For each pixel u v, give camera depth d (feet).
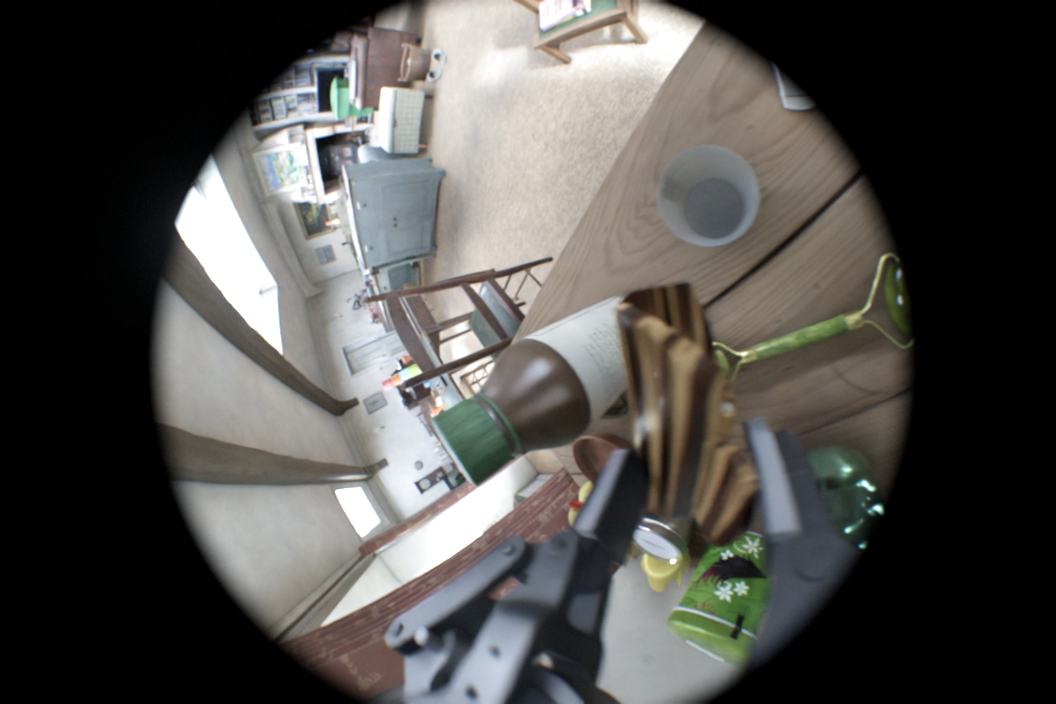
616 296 0.530
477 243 5.228
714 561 0.457
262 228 7.209
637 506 0.209
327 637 0.685
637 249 0.466
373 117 7.165
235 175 3.543
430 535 6.506
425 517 6.286
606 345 0.353
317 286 16.359
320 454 7.798
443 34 2.012
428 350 3.796
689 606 0.372
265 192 6.427
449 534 6.781
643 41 0.881
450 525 6.971
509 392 0.293
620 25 0.852
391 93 2.803
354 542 6.025
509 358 0.327
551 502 2.021
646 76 1.207
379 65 2.498
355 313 17.025
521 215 3.767
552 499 2.046
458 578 0.164
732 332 0.377
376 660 0.543
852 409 0.189
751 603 0.258
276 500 3.491
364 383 14.906
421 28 2.069
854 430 0.186
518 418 0.284
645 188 0.376
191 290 1.904
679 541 0.558
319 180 8.256
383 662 0.549
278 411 5.807
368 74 2.572
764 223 0.241
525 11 1.115
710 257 0.351
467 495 7.142
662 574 0.596
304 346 11.502
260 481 3.114
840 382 0.207
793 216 0.194
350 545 5.632
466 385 6.284
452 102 3.266
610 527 0.170
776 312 0.288
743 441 0.426
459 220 5.365
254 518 2.364
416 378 1.811
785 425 0.327
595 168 2.376
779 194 0.194
